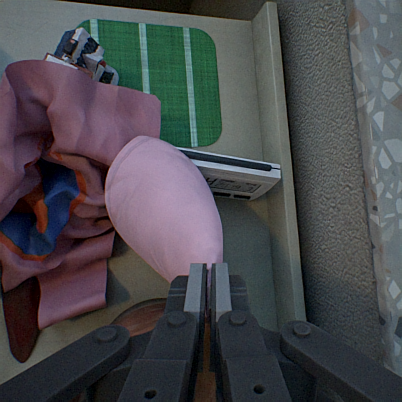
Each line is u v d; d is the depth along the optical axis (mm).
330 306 352
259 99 421
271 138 395
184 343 90
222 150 404
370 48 242
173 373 74
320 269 365
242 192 374
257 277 405
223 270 134
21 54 337
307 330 95
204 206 205
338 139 324
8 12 336
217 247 162
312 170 370
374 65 242
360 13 242
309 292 389
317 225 366
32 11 344
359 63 241
